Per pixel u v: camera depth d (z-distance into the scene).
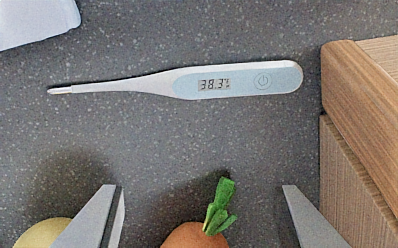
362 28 0.251
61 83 0.246
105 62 0.244
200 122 0.267
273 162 0.285
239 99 0.263
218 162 0.281
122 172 0.277
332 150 0.258
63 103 0.252
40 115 0.253
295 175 0.292
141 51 0.243
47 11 0.217
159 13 0.235
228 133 0.272
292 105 0.268
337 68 0.228
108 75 0.247
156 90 0.247
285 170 0.289
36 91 0.247
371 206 0.211
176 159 0.276
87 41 0.237
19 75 0.241
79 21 0.224
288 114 0.271
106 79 0.248
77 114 0.256
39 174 0.271
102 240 0.119
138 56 0.244
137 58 0.245
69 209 0.285
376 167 0.198
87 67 0.244
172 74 0.243
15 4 0.214
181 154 0.275
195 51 0.247
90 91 0.247
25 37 0.224
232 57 0.251
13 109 0.250
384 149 0.187
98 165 0.272
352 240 0.246
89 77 0.247
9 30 0.221
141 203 0.289
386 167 0.187
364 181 0.219
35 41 0.234
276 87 0.251
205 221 0.280
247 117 0.269
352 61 0.224
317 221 0.125
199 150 0.275
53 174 0.272
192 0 0.234
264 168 0.287
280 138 0.278
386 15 0.248
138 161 0.274
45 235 0.250
